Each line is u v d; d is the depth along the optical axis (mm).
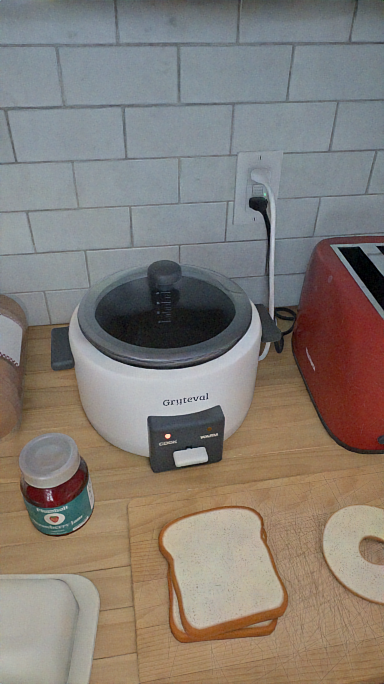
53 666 386
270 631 424
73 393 701
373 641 427
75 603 445
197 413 539
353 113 684
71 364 565
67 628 416
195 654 418
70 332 572
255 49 615
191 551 465
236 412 588
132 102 632
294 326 761
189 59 611
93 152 664
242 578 444
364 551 493
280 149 700
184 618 416
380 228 808
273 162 705
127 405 534
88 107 630
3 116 620
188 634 414
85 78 607
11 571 493
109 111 635
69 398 693
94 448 621
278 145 696
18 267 754
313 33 614
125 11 570
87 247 750
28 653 382
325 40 621
